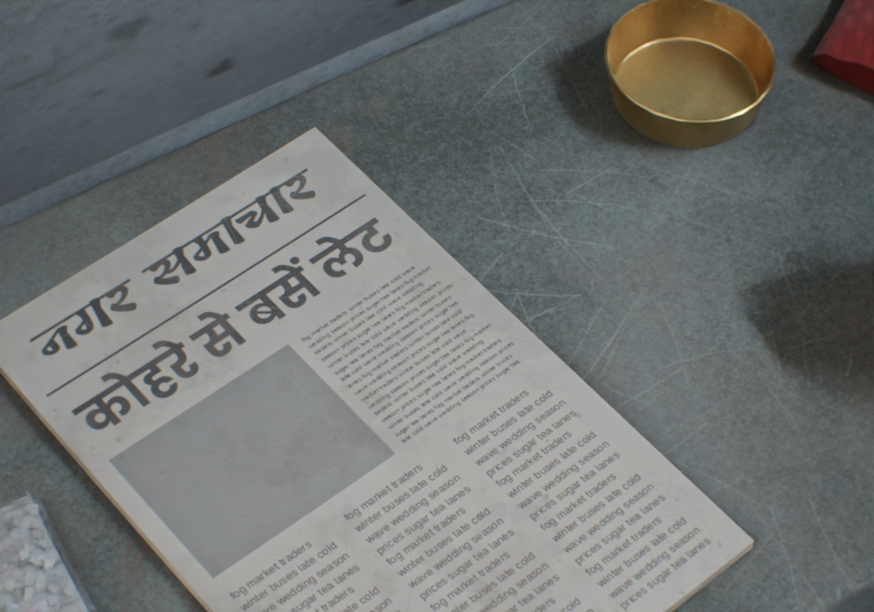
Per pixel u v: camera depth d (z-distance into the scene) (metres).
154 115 1.010
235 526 0.898
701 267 0.989
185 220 0.992
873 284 0.985
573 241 0.997
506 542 0.896
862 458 0.930
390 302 0.967
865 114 1.046
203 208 0.997
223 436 0.925
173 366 0.945
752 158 1.028
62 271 0.983
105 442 0.921
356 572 0.887
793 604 0.887
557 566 0.889
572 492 0.910
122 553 0.897
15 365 0.943
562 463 0.919
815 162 1.028
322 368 0.946
